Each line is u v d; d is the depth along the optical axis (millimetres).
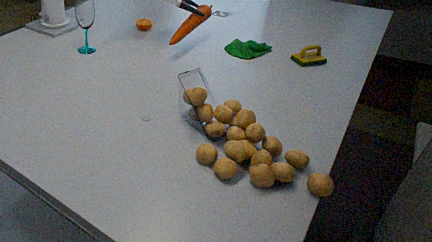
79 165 841
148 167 831
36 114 1015
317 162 838
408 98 2387
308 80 1144
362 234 1332
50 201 785
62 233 1306
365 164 1887
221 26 1525
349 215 1623
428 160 1045
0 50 1369
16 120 993
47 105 1052
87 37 1459
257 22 1552
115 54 1325
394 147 1994
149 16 1643
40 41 1433
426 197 944
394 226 1101
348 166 1876
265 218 711
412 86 2508
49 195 775
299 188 773
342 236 1535
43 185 792
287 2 1756
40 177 812
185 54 1313
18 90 1125
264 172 754
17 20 3699
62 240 1282
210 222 705
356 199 1697
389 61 2677
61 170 828
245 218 711
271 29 1486
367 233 1336
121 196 761
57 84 1151
